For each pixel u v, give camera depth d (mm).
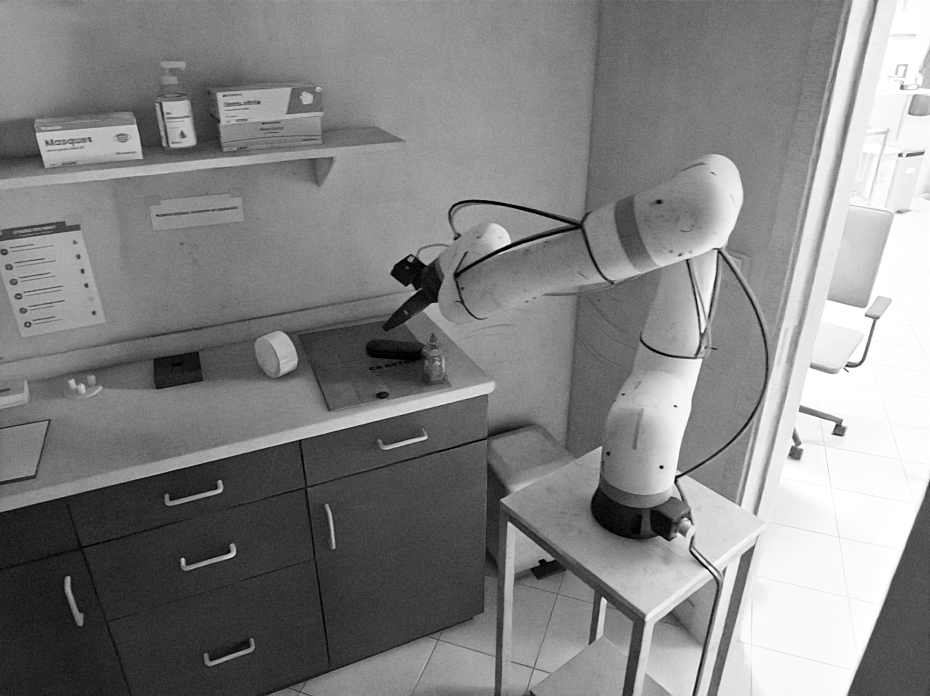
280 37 1668
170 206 1716
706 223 1018
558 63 2006
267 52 1669
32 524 1399
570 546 1273
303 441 1594
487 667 2041
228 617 1709
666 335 1315
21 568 1427
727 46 1601
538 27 1935
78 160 1457
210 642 1716
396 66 1814
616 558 1246
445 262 1403
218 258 1821
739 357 1758
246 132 1574
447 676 2014
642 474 1235
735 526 1319
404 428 1701
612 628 2166
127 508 1475
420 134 1917
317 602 1812
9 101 1490
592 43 2025
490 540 2397
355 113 1819
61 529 1430
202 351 1873
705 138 1719
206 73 1632
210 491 1507
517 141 2052
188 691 1751
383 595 1904
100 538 1476
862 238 2895
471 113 1955
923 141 6448
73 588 1497
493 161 2046
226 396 1668
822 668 2032
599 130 2101
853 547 2475
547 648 2100
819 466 2897
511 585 1482
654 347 1337
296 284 1942
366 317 2057
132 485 1458
